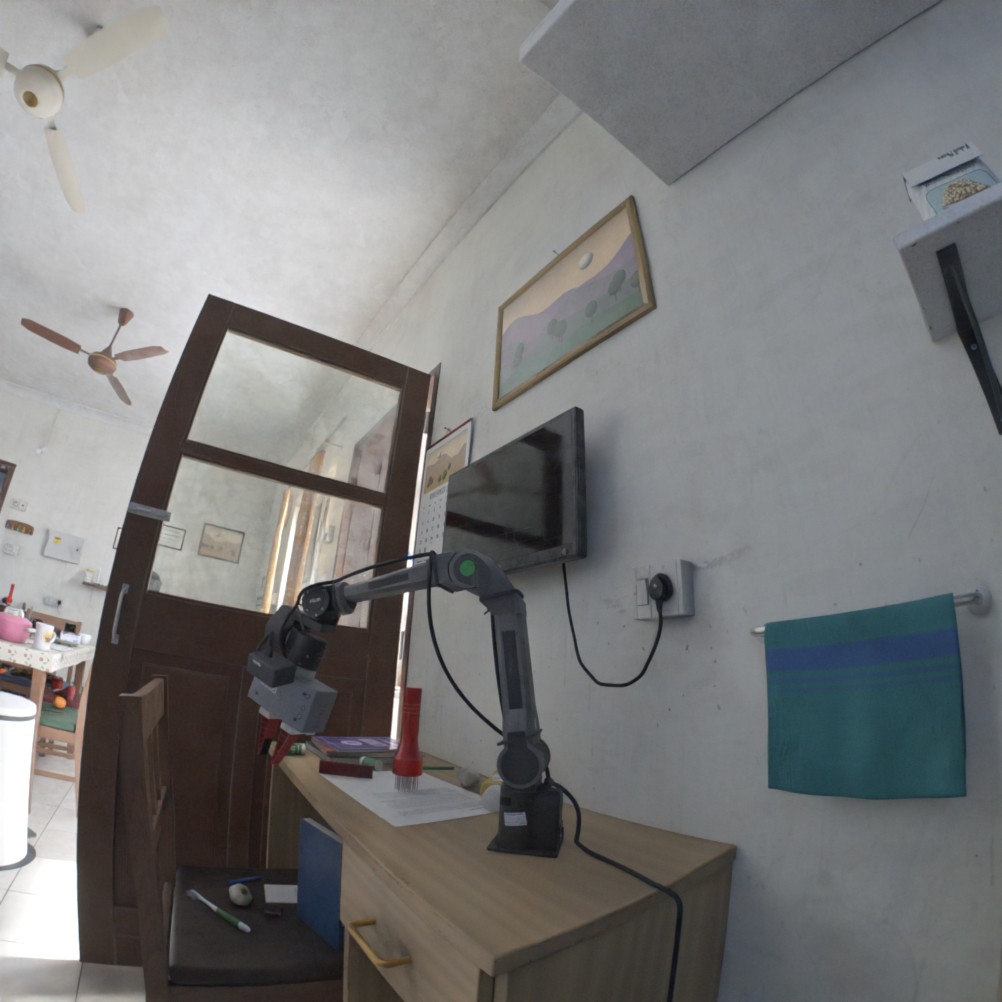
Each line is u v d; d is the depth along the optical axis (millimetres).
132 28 823
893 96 518
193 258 2218
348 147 1681
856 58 578
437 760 1091
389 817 625
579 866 476
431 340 1994
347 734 1272
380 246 2205
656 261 958
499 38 1259
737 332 745
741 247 770
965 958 220
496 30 1231
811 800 450
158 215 1916
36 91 860
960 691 318
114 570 1040
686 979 387
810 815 443
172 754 988
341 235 2134
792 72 654
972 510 394
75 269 2176
